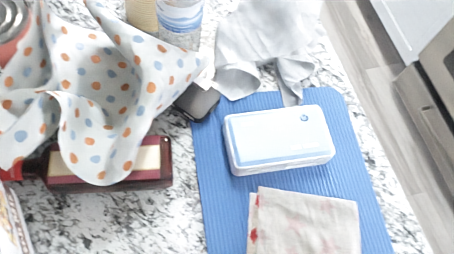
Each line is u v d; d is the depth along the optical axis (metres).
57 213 0.410
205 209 0.425
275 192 0.437
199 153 0.452
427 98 1.432
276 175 0.451
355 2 1.853
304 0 0.577
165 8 0.394
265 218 0.424
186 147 0.458
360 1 1.859
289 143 0.440
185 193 0.434
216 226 0.419
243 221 0.424
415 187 1.479
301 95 0.492
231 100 0.479
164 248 0.407
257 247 0.410
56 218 0.407
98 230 0.407
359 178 0.462
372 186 0.460
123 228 0.411
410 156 1.534
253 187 0.442
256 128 0.444
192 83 0.486
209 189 0.435
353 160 0.471
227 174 0.445
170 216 0.421
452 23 1.262
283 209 0.430
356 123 0.499
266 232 0.418
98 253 0.398
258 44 0.518
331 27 1.770
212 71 0.507
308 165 0.458
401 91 1.558
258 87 0.496
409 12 1.523
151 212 0.421
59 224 0.405
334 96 0.508
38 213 0.407
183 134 0.464
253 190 0.440
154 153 0.409
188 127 0.469
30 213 0.407
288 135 0.444
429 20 1.437
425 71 1.445
